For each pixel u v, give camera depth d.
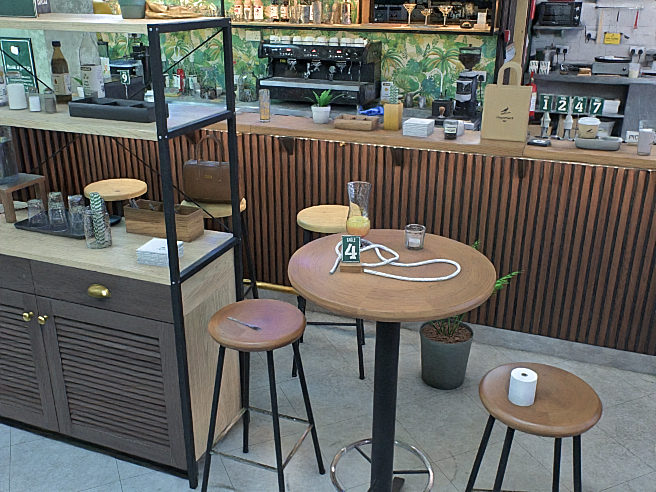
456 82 5.535
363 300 1.746
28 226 2.685
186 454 2.510
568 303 3.357
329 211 3.203
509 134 3.086
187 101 5.870
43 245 2.502
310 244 2.120
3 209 2.897
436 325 3.267
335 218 3.108
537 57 7.751
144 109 2.153
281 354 3.491
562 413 1.787
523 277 3.397
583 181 3.126
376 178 3.517
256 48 6.092
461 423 2.950
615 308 3.277
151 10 2.247
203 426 2.602
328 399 3.115
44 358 2.616
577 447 1.818
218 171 3.225
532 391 1.805
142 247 2.347
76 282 2.404
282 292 3.763
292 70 5.794
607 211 3.141
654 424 2.950
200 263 2.358
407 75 5.666
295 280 1.862
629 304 3.245
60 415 2.703
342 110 5.492
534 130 7.795
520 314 3.473
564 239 3.254
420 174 3.419
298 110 5.482
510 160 3.217
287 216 3.790
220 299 2.587
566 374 1.965
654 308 3.216
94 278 2.363
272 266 3.948
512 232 3.337
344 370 3.350
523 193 3.249
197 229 2.570
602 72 7.347
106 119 2.224
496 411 1.805
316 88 5.481
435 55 5.522
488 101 3.063
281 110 5.534
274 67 5.847
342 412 3.021
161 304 2.288
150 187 4.080
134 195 3.492
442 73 5.552
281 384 3.230
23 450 2.764
